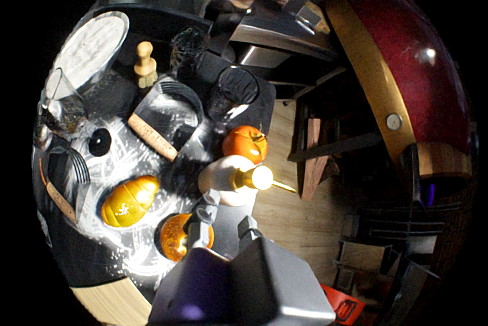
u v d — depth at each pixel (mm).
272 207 1395
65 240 136
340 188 1896
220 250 311
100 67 164
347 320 727
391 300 939
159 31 272
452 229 821
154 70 255
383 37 493
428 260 1028
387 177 1277
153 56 290
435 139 489
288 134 1594
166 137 294
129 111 260
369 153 1696
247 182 177
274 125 1528
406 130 611
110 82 238
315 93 1596
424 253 1141
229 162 221
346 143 988
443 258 754
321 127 1531
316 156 1250
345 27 654
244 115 383
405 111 569
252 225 149
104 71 194
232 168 220
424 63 366
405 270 1017
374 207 1991
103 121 230
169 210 278
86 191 192
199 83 340
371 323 856
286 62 1099
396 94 571
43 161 121
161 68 299
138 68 230
